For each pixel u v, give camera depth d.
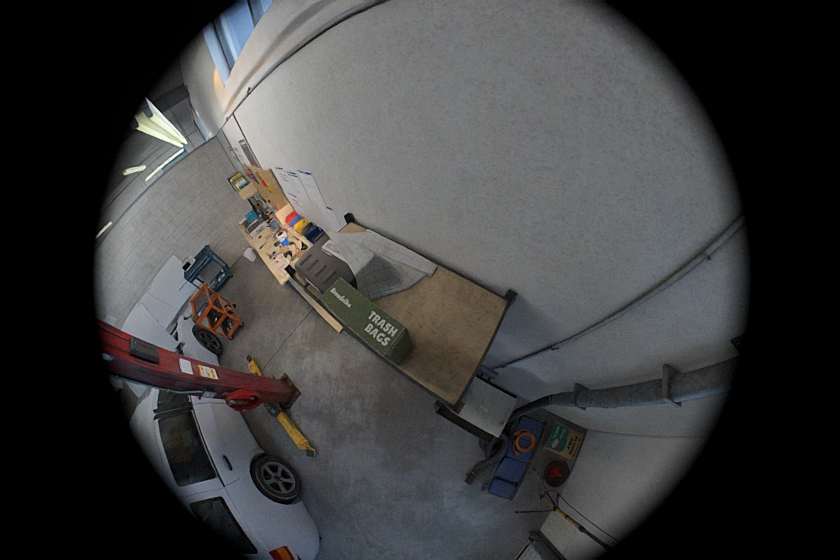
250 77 0.447
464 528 0.982
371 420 1.778
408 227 0.747
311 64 0.331
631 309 0.332
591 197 0.274
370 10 0.170
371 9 0.167
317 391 1.945
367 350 2.268
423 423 1.758
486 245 0.569
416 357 0.574
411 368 0.554
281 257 2.061
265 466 1.073
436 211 0.590
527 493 1.143
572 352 0.662
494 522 0.986
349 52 0.274
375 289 0.719
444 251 0.725
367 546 0.829
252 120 0.766
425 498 1.241
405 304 0.683
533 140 0.274
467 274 0.746
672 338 0.270
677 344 0.260
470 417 1.017
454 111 0.315
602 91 0.135
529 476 1.266
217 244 2.776
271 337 2.341
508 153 0.326
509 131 0.289
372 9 0.167
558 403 0.905
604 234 0.301
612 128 0.165
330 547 0.753
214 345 1.996
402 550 0.821
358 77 0.332
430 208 0.595
